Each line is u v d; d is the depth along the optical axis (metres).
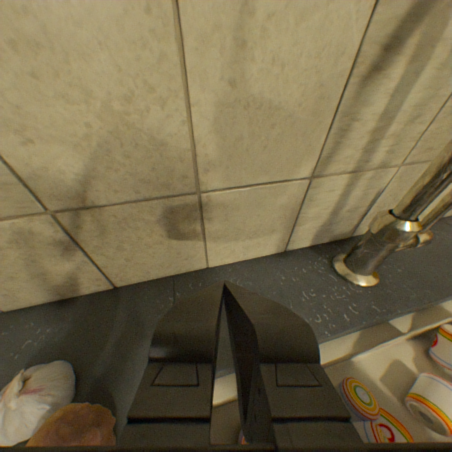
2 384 0.161
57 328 0.198
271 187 0.187
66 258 0.181
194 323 0.055
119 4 0.087
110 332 0.194
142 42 0.097
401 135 0.185
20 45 0.087
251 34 0.105
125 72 0.103
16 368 0.170
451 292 0.224
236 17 0.099
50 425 0.114
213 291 0.093
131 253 0.201
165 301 0.221
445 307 0.244
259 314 0.063
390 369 0.337
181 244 0.211
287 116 0.142
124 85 0.106
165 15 0.092
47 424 0.115
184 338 0.051
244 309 0.068
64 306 0.218
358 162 0.195
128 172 0.140
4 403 0.121
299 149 0.165
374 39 0.123
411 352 0.358
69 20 0.086
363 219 0.277
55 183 0.132
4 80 0.093
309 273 0.249
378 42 0.125
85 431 0.119
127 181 0.145
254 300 0.079
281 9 0.101
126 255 0.201
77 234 0.167
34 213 0.147
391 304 0.213
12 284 0.186
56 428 0.114
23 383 0.128
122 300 0.223
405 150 0.200
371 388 0.317
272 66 0.118
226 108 0.127
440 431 0.260
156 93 0.112
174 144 0.135
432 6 0.119
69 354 0.179
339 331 0.191
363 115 0.159
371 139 0.179
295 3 0.101
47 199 0.139
